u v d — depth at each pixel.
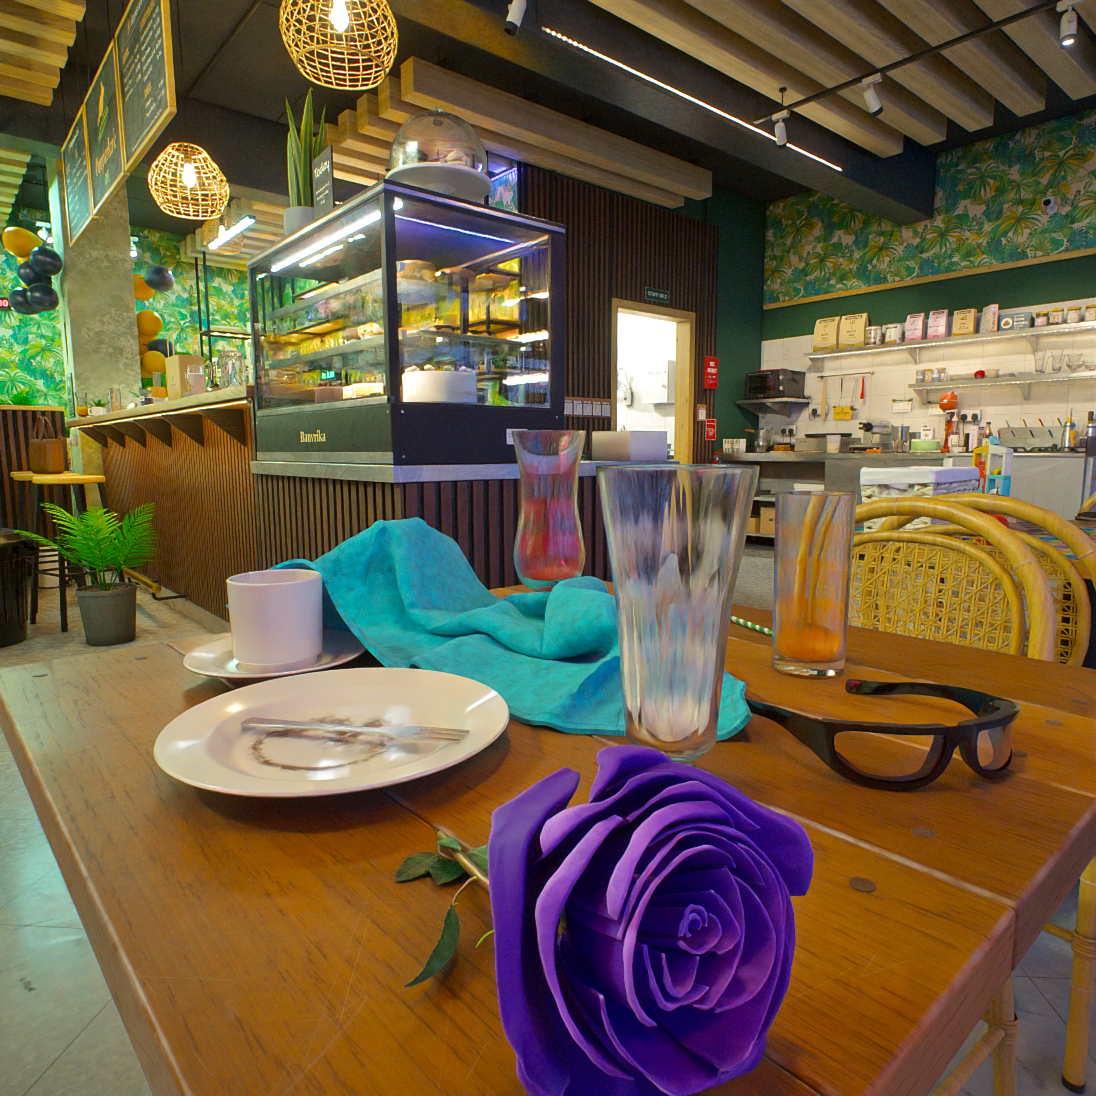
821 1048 0.230
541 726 0.497
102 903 0.304
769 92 4.239
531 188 5.331
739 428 7.234
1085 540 1.001
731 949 0.201
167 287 5.848
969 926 0.288
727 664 0.639
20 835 1.806
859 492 5.983
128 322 5.730
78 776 0.423
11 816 1.900
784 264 7.064
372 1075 0.220
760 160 4.791
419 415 1.762
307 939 0.281
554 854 0.221
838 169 5.017
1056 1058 1.137
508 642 0.629
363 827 0.365
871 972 0.263
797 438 6.554
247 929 0.287
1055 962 1.349
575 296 5.685
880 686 0.548
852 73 4.083
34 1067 1.126
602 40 3.577
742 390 7.205
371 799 0.394
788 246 7.016
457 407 1.829
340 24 2.394
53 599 4.679
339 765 0.418
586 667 0.567
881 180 5.420
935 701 0.544
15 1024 1.210
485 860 0.324
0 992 1.282
